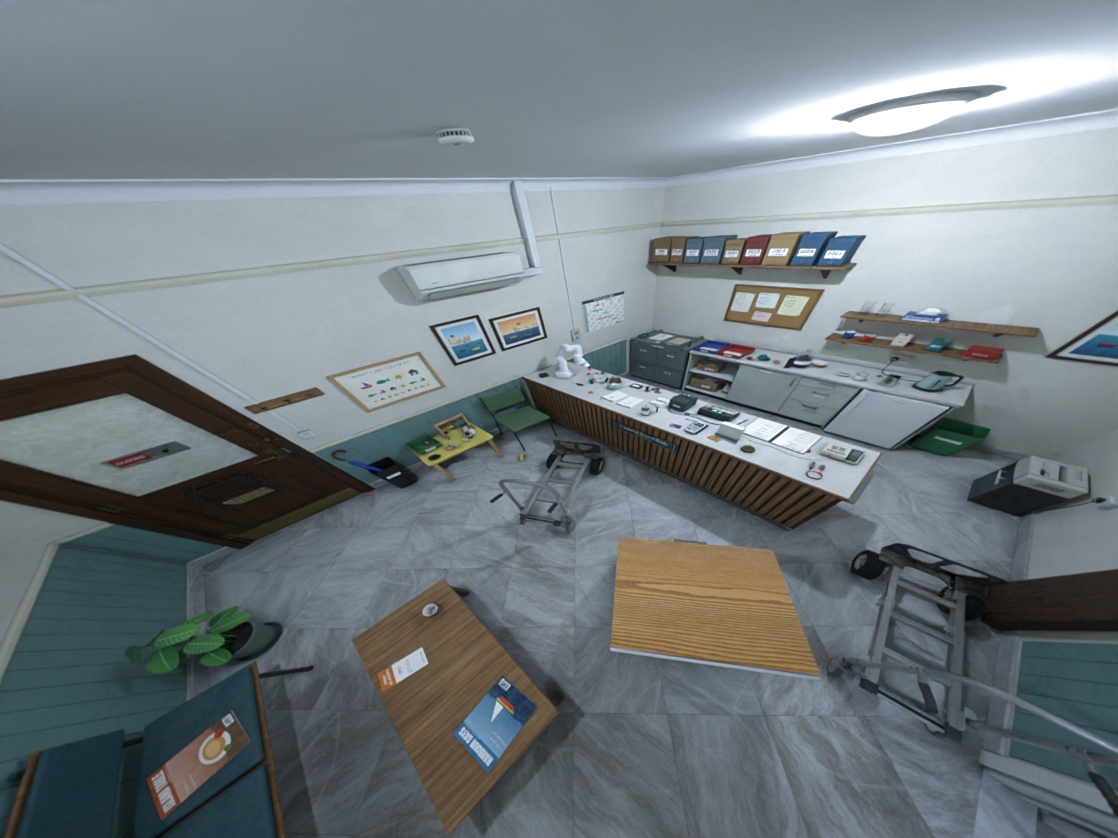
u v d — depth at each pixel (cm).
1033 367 230.6
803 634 126.8
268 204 152.8
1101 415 226.6
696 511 255.6
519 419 324.3
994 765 129.0
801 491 190.4
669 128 114.3
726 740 145.0
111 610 174.4
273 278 170.1
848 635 176.2
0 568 155.4
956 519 232.6
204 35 43.7
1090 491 201.4
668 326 416.6
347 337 210.0
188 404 180.9
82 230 126.8
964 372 257.7
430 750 125.1
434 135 98.8
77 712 133.2
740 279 315.3
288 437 226.4
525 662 176.3
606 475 298.5
